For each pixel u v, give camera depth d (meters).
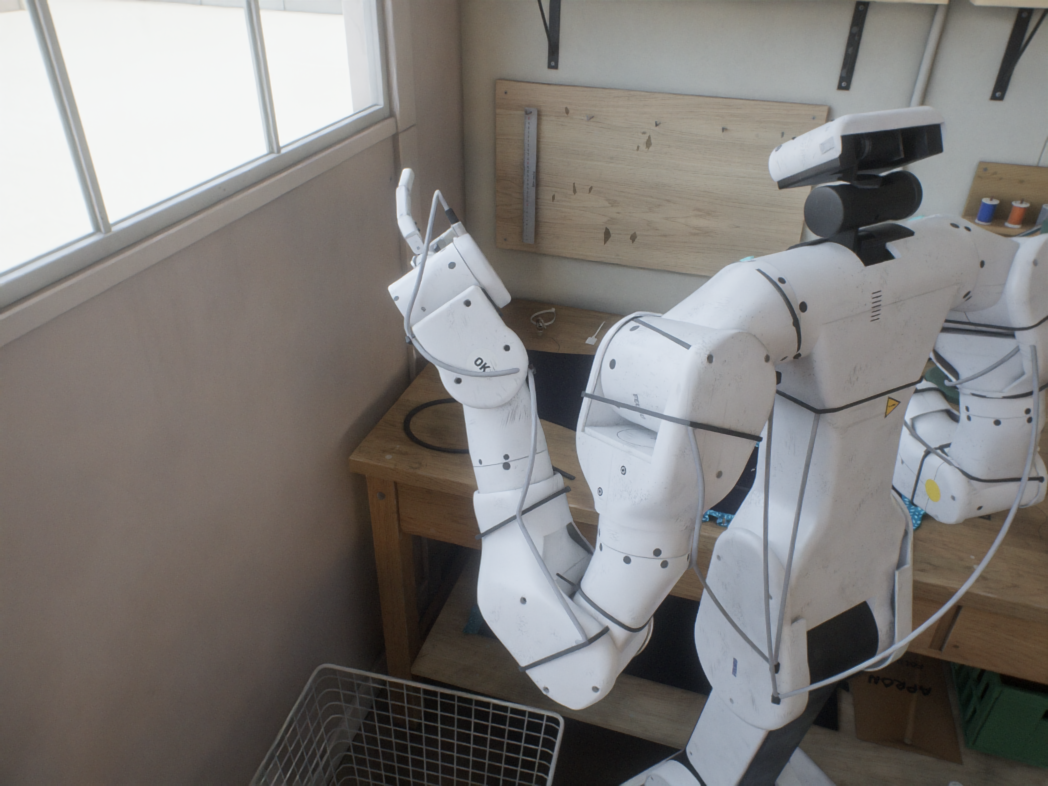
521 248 1.999
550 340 1.880
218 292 1.131
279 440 1.355
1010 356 0.871
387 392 1.746
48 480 0.903
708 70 1.678
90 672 1.022
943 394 1.108
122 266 0.939
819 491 0.829
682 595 1.454
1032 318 0.833
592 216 1.900
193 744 1.271
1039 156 1.579
